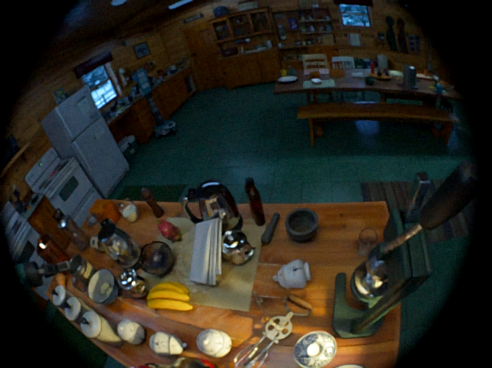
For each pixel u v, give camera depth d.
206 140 3.562
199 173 2.906
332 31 3.864
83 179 2.657
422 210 0.144
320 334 0.463
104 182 2.986
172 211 1.103
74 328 1.402
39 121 2.240
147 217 1.116
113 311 0.705
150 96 3.772
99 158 2.885
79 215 2.552
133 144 3.979
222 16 4.191
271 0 3.892
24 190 2.020
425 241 0.229
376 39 3.712
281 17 4.167
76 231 0.981
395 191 1.823
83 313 0.573
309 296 0.622
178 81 5.137
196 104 5.219
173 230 0.918
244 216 0.961
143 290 0.733
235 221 0.859
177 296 0.655
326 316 0.550
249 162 2.804
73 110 2.322
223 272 0.775
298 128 3.142
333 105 2.514
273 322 0.587
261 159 2.788
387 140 2.434
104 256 0.965
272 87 4.827
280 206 0.951
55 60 2.255
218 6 4.248
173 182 2.911
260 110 3.940
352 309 0.518
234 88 5.452
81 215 2.589
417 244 0.233
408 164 2.021
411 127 2.501
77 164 2.503
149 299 0.665
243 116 3.911
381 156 2.252
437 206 0.114
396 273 0.239
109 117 3.430
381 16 3.247
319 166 2.416
